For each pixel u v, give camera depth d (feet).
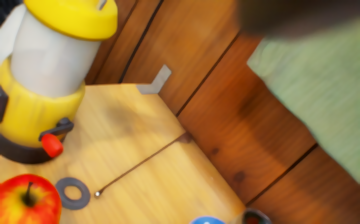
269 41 1.251
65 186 1.181
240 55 1.658
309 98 1.149
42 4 0.812
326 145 1.120
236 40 1.662
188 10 1.834
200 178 1.684
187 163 1.715
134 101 1.851
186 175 1.641
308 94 1.148
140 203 1.348
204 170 1.751
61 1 0.817
